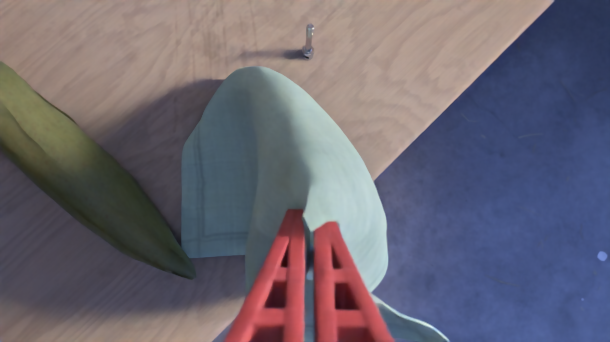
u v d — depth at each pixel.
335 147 0.137
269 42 0.268
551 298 1.111
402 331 0.144
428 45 0.270
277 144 0.145
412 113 0.263
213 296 0.244
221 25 0.269
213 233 0.248
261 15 0.270
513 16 0.274
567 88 1.196
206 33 0.268
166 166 0.255
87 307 0.242
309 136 0.138
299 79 0.265
